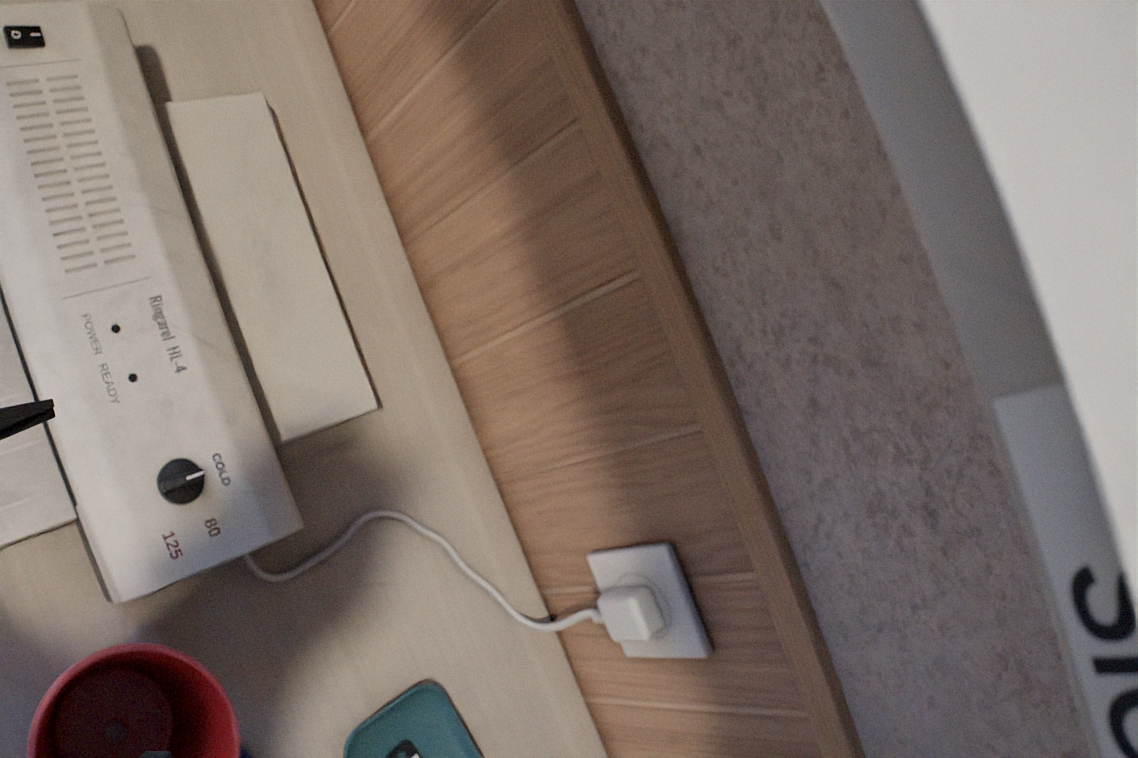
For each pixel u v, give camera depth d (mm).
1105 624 65
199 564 463
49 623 472
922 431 425
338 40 684
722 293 493
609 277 542
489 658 650
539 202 568
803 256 447
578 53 501
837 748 511
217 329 507
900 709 482
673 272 502
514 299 616
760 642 538
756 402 498
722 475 518
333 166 665
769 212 454
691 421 527
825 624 507
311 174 651
